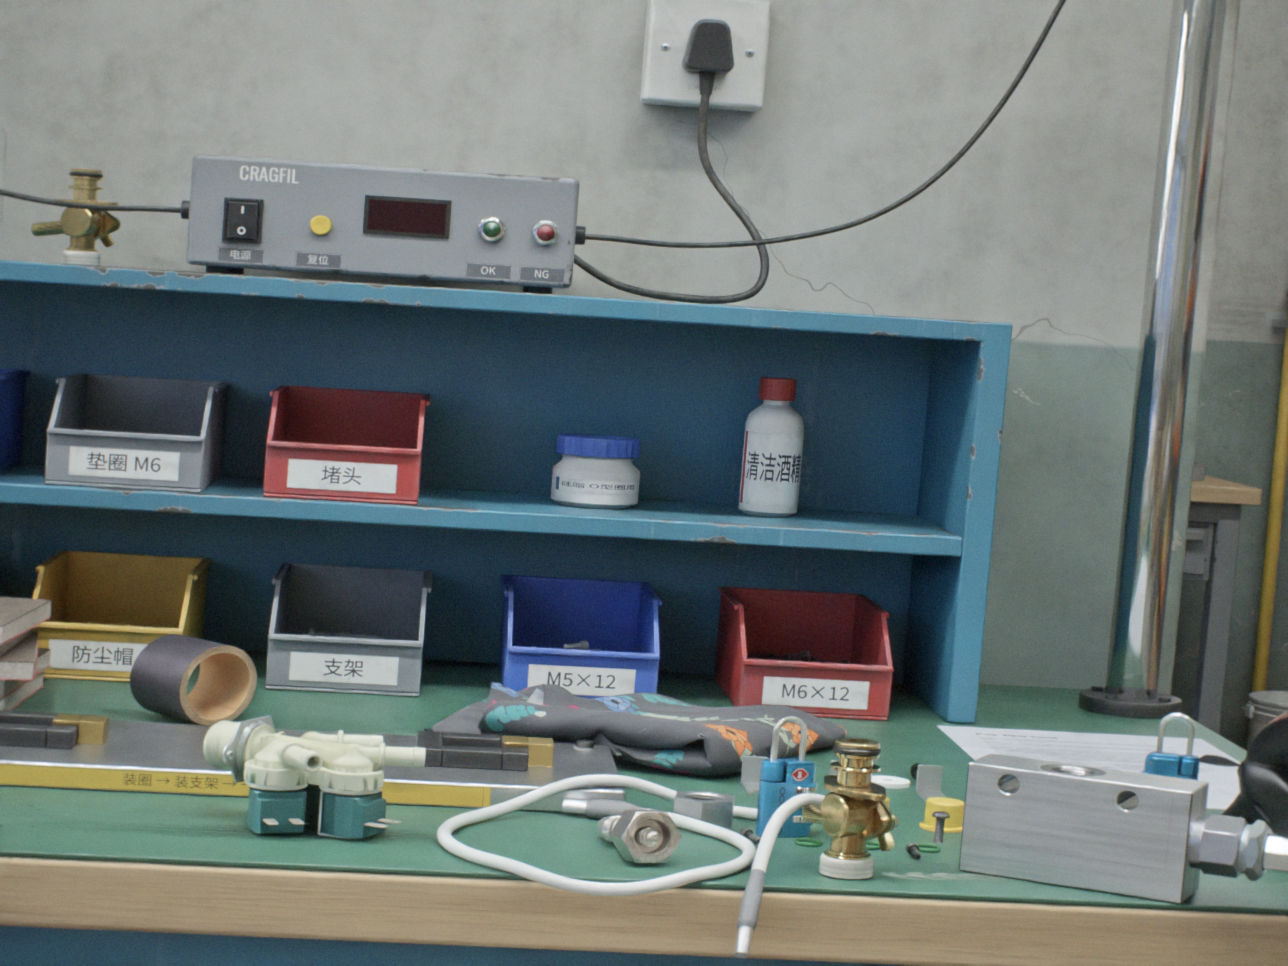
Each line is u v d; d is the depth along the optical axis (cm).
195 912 121.9
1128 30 193.2
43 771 135.7
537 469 190.1
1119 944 125.3
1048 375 195.5
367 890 122.4
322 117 189.7
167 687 155.7
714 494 191.2
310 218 171.7
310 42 189.1
